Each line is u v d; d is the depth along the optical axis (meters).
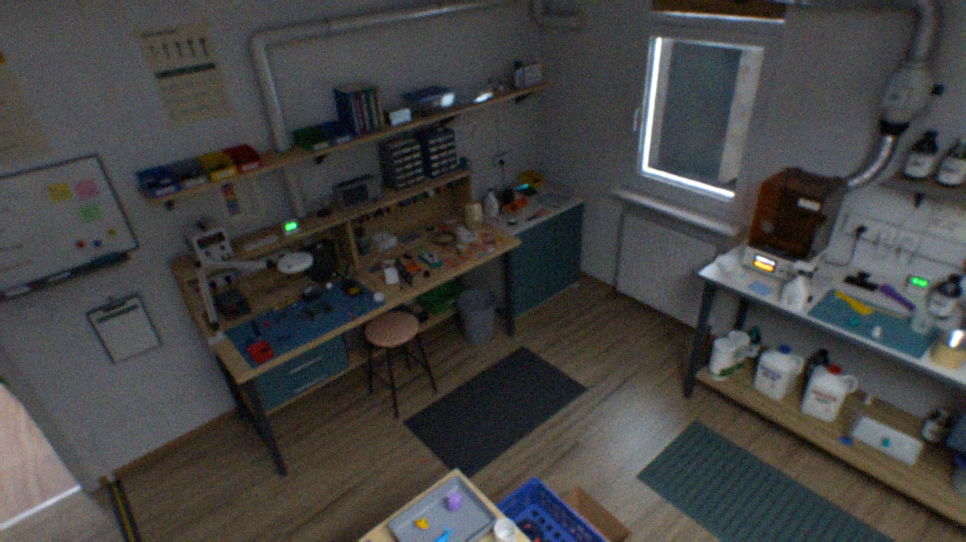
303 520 2.764
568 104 3.885
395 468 2.997
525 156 4.216
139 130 2.497
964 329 2.250
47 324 2.553
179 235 2.782
